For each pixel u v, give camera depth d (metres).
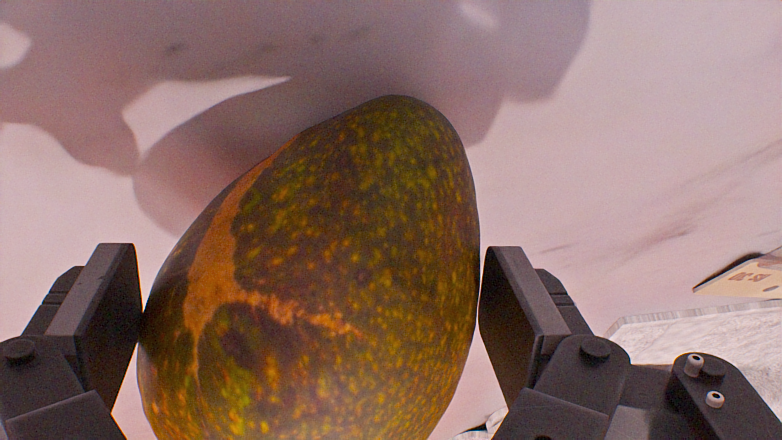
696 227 0.244
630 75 0.164
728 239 0.258
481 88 0.161
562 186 0.205
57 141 0.153
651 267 0.269
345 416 0.126
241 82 0.147
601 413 0.089
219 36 0.134
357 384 0.126
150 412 0.137
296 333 0.124
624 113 0.177
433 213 0.134
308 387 0.124
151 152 0.162
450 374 0.140
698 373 0.105
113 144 0.157
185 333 0.129
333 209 0.129
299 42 0.139
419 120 0.140
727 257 0.273
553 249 0.241
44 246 0.190
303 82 0.150
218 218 0.136
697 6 0.145
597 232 0.235
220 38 0.135
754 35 0.156
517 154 0.187
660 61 0.160
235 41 0.136
